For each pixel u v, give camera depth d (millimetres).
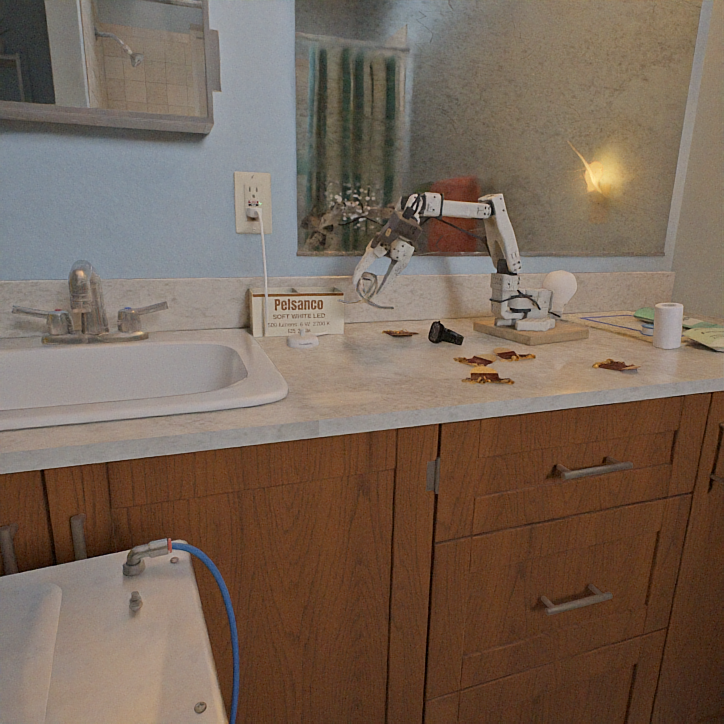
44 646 303
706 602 947
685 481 840
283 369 777
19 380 815
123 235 975
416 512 679
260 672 666
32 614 328
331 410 611
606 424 754
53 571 369
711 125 1304
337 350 899
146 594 348
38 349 820
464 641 771
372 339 990
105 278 982
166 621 325
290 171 1047
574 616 838
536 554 769
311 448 609
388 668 729
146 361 873
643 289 1395
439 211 904
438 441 673
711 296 1332
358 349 910
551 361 855
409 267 1180
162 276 1014
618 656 889
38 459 495
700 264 1354
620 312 1342
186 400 598
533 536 758
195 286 1020
